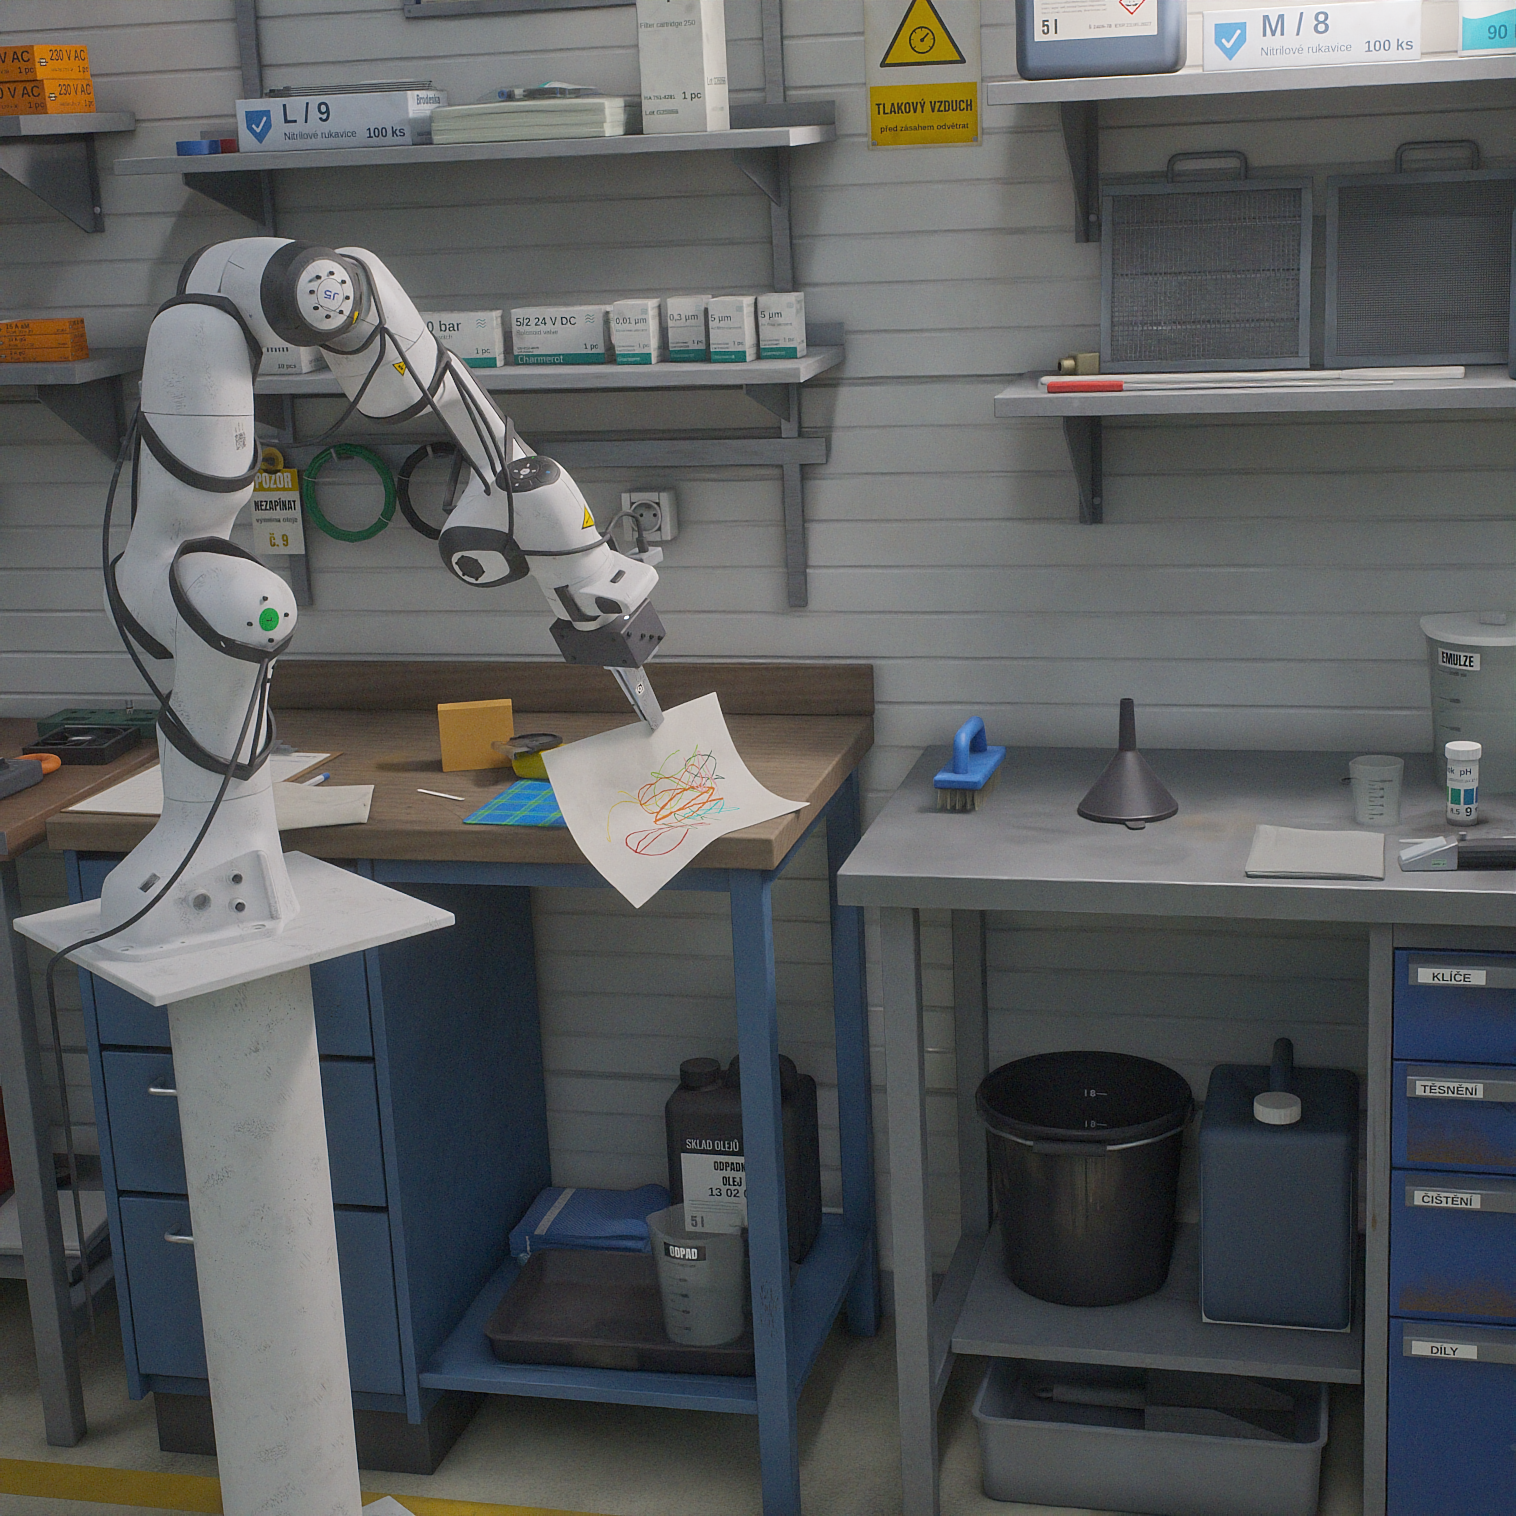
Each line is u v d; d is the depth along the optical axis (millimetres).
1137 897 2781
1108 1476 3104
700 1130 3416
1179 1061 3447
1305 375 2999
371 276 2587
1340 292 3091
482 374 3153
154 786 3212
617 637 2802
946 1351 3166
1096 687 3339
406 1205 3152
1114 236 3158
